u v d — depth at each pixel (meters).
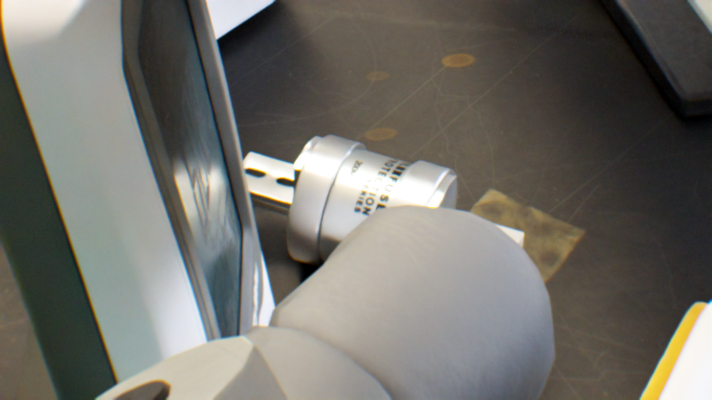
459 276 0.117
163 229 0.277
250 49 0.495
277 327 0.113
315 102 0.478
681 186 0.458
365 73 0.489
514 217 0.446
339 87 0.484
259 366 0.105
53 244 0.270
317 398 0.107
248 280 0.351
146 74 0.280
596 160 0.464
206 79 0.340
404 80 0.487
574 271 0.431
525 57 0.498
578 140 0.470
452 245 0.119
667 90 0.483
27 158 0.260
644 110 0.482
